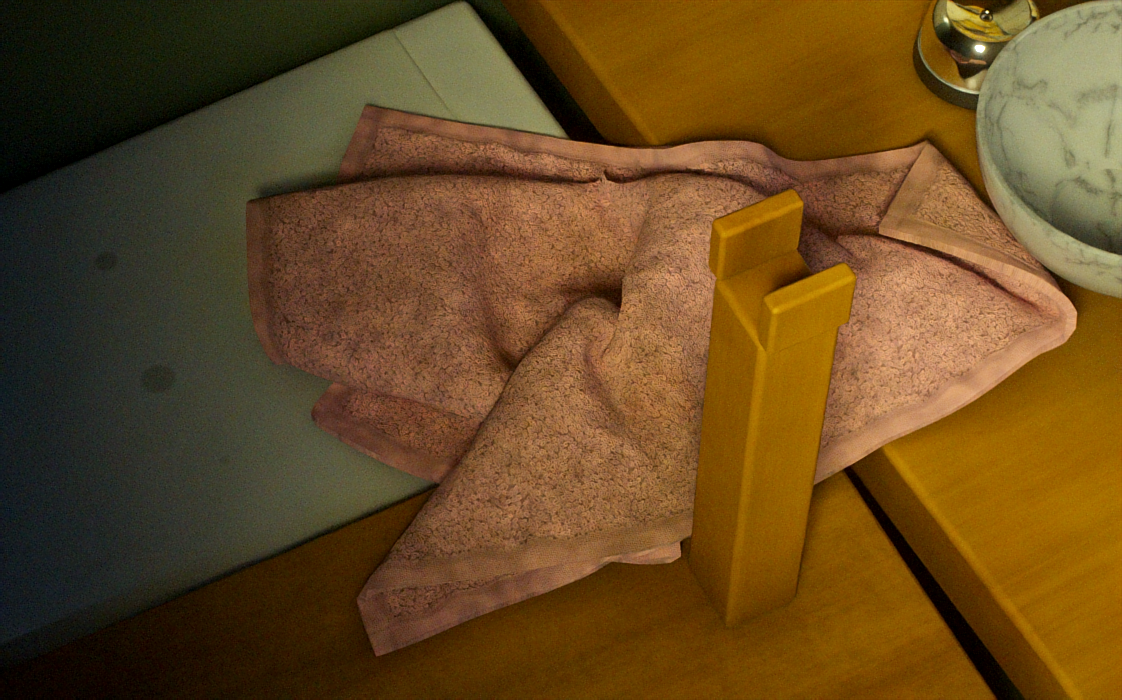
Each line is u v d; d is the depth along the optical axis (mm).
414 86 1157
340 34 1168
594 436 988
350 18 1164
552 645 990
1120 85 1082
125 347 1080
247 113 1148
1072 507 1005
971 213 1052
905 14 1141
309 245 1075
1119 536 998
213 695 978
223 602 999
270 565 1008
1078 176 1088
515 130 1143
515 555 987
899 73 1123
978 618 1008
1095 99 1084
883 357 1024
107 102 1123
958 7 1101
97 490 1043
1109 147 1086
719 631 993
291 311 1064
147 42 1107
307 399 1067
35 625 1009
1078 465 1016
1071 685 964
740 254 845
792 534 954
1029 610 981
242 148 1137
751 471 901
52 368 1074
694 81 1120
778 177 1076
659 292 1017
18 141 1112
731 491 923
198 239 1110
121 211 1118
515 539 987
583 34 1134
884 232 1044
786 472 913
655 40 1132
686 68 1124
